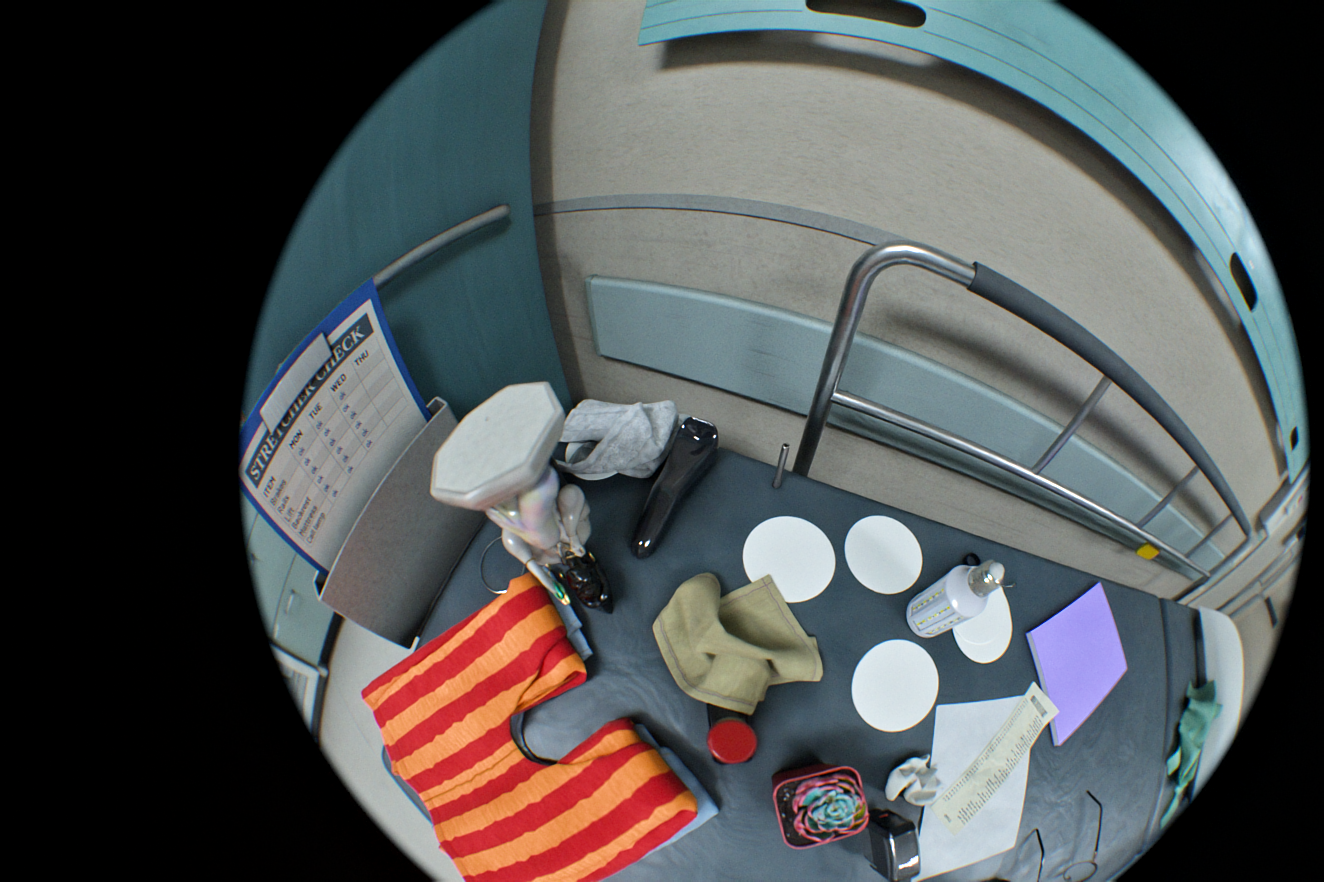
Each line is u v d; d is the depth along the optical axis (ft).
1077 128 0.338
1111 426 1.142
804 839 0.422
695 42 0.532
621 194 1.150
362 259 0.329
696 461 1.183
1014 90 0.397
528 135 0.740
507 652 0.638
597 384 2.178
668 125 0.868
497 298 1.169
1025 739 0.690
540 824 0.341
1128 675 0.780
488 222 0.780
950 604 0.803
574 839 0.335
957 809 0.548
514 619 0.674
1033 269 0.899
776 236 1.185
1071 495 1.173
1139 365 0.869
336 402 0.315
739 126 0.849
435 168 0.422
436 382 0.975
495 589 0.825
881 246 0.832
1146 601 1.070
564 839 0.326
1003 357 1.214
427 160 0.355
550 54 0.444
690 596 0.929
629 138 0.921
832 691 0.841
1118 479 1.232
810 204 1.051
